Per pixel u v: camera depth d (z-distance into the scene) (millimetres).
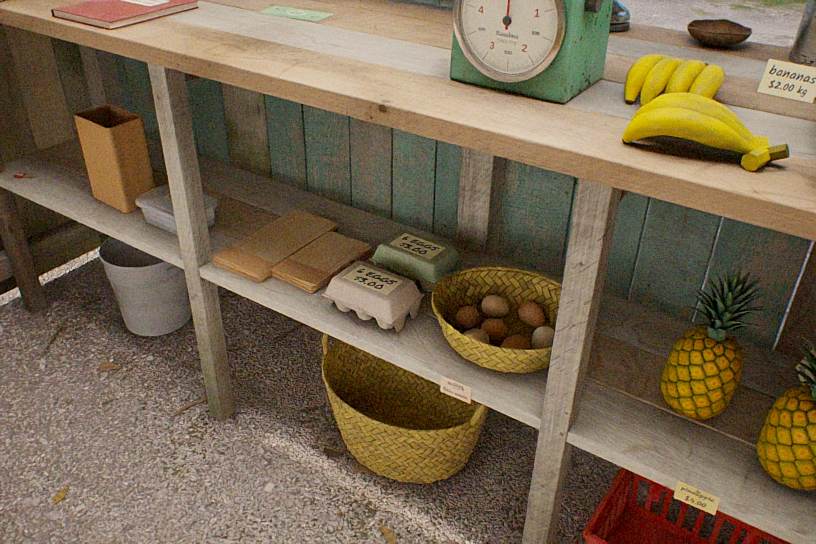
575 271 1033
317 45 1308
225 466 1710
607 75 1183
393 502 1628
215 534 1551
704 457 1142
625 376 1302
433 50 1291
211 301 1655
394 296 1373
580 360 1101
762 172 874
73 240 2326
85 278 2374
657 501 1554
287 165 1990
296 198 1871
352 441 1675
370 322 1428
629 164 890
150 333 2113
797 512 1055
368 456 1657
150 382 1954
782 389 1277
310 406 1883
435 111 1034
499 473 1702
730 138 871
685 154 916
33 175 1968
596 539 1353
